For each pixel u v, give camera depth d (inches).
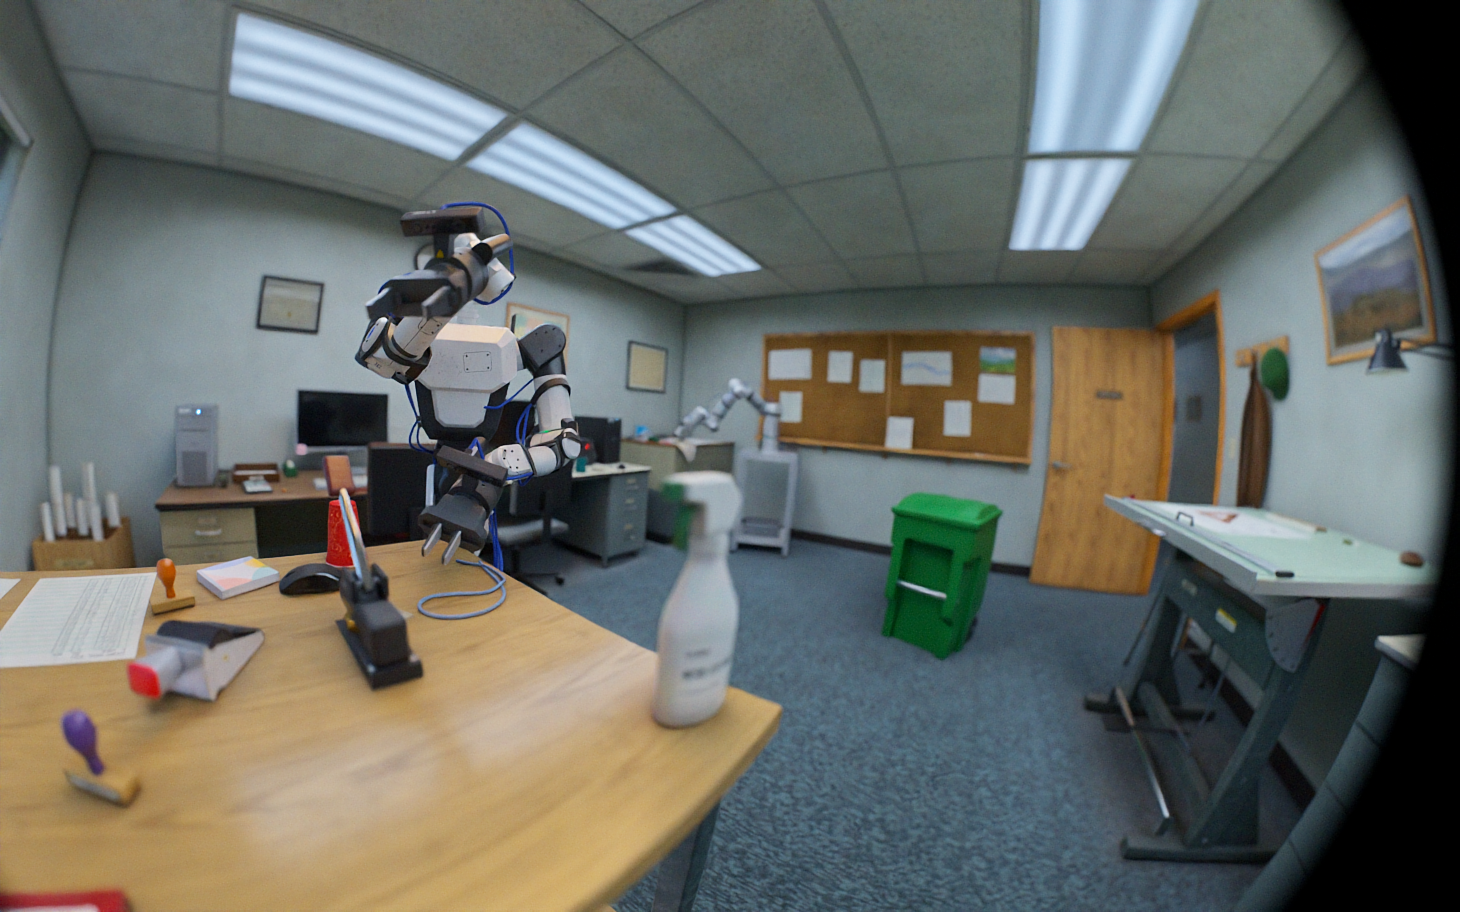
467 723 12.90
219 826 5.15
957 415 119.25
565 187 86.91
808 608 95.82
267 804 6.65
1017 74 33.36
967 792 33.26
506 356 40.37
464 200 92.56
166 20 21.21
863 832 31.62
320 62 39.85
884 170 66.26
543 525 91.91
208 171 57.60
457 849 7.44
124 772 4.43
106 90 25.44
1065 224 63.47
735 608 14.99
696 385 188.62
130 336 50.59
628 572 118.42
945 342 121.87
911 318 129.94
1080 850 17.68
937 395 123.86
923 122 50.06
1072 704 42.28
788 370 160.15
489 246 24.11
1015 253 85.39
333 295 85.43
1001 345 109.32
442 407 38.91
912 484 129.11
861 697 58.71
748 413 171.88
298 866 5.23
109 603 11.42
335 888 5.07
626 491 123.69
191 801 5.35
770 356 165.16
